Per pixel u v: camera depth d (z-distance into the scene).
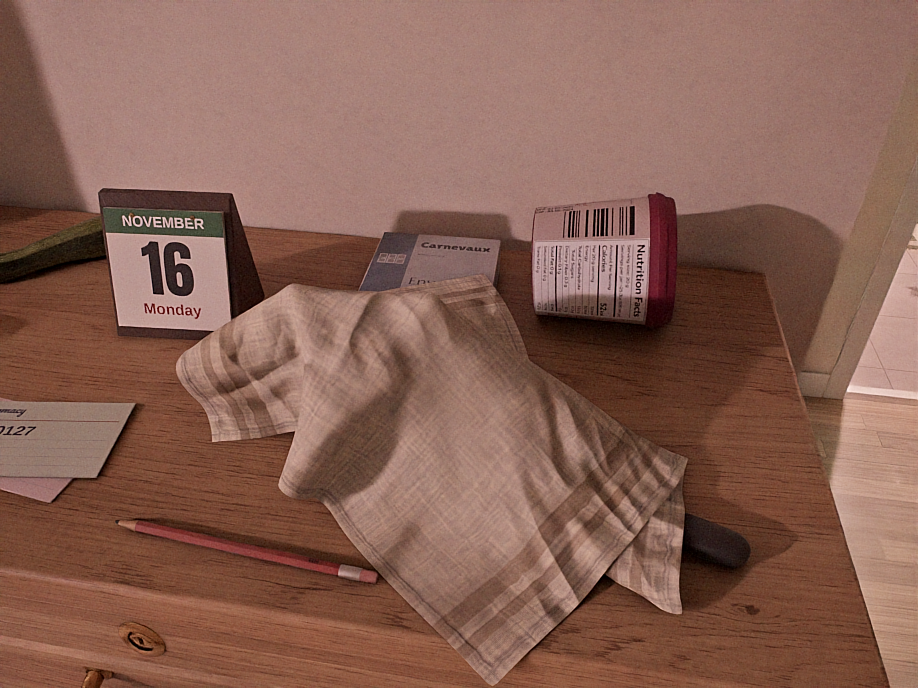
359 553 0.456
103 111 0.761
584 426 0.486
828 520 0.479
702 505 0.489
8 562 0.448
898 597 1.749
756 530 0.473
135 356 0.611
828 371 2.278
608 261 0.586
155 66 0.723
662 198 0.598
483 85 0.682
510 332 0.599
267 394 0.509
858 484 2.037
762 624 0.419
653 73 0.651
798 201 0.697
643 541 0.446
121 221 0.592
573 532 0.450
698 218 0.724
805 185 0.687
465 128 0.709
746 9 0.608
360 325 0.448
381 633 0.415
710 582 0.441
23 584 0.447
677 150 0.688
